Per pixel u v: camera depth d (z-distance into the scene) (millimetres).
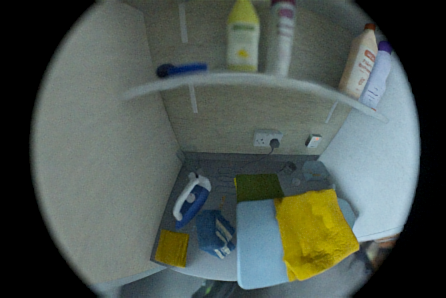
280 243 221
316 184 455
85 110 96
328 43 157
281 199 322
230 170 578
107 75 124
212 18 174
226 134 511
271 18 116
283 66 180
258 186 473
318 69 238
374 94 123
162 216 365
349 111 310
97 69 94
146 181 306
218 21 182
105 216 127
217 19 177
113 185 172
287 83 146
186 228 337
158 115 369
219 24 189
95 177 124
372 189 170
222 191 479
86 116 100
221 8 149
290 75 284
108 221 130
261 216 302
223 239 282
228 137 524
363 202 198
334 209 224
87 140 109
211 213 357
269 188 460
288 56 163
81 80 69
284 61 171
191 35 213
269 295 359
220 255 253
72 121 72
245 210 324
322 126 411
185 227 340
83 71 66
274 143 448
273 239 236
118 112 185
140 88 160
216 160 639
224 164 613
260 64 276
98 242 82
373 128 184
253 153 597
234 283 282
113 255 101
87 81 83
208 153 606
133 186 243
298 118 405
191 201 373
